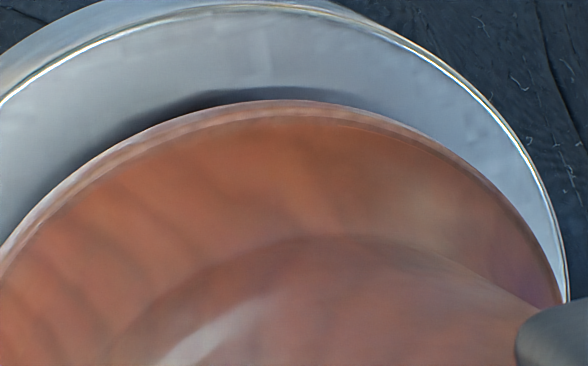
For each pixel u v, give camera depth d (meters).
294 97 0.126
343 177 0.111
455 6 0.240
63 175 0.123
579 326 0.066
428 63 0.128
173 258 0.105
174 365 0.091
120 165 0.111
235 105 0.114
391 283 0.092
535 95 0.243
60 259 0.109
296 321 0.088
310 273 0.095
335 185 0.110
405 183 0.113
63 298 0.108
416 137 0.116
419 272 0.095
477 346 0.079
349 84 0.127
